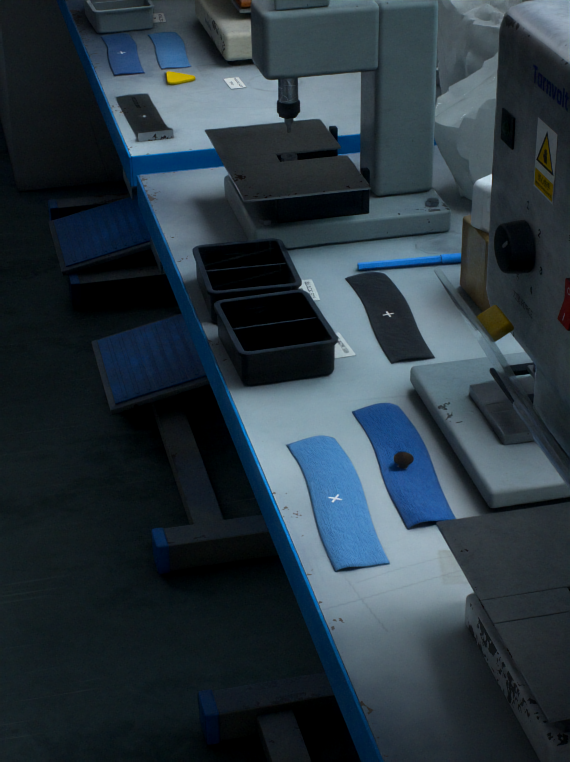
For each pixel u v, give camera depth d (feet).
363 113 5.920
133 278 10.893
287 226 5.714
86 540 8.541
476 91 5.915
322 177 5.696
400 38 5.639
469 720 3.555
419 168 5.897
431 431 4.639
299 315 5.221
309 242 5.753
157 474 9.101
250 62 7.631
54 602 8.070
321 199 5.727
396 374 4.939
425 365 4.822
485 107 5.810
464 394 4.665
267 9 5.524
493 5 6.830
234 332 4.983
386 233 5.808
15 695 7.453
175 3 8.522
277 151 5.925
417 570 4.048
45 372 10.172
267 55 5.560
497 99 3.213
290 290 5.188
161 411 9.381
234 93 7.245
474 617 3.759
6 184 12.935
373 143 5.837
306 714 7.123
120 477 9.079
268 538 8.243
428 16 5.624
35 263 11.607
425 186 5.938
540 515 3.815
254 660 7.647
